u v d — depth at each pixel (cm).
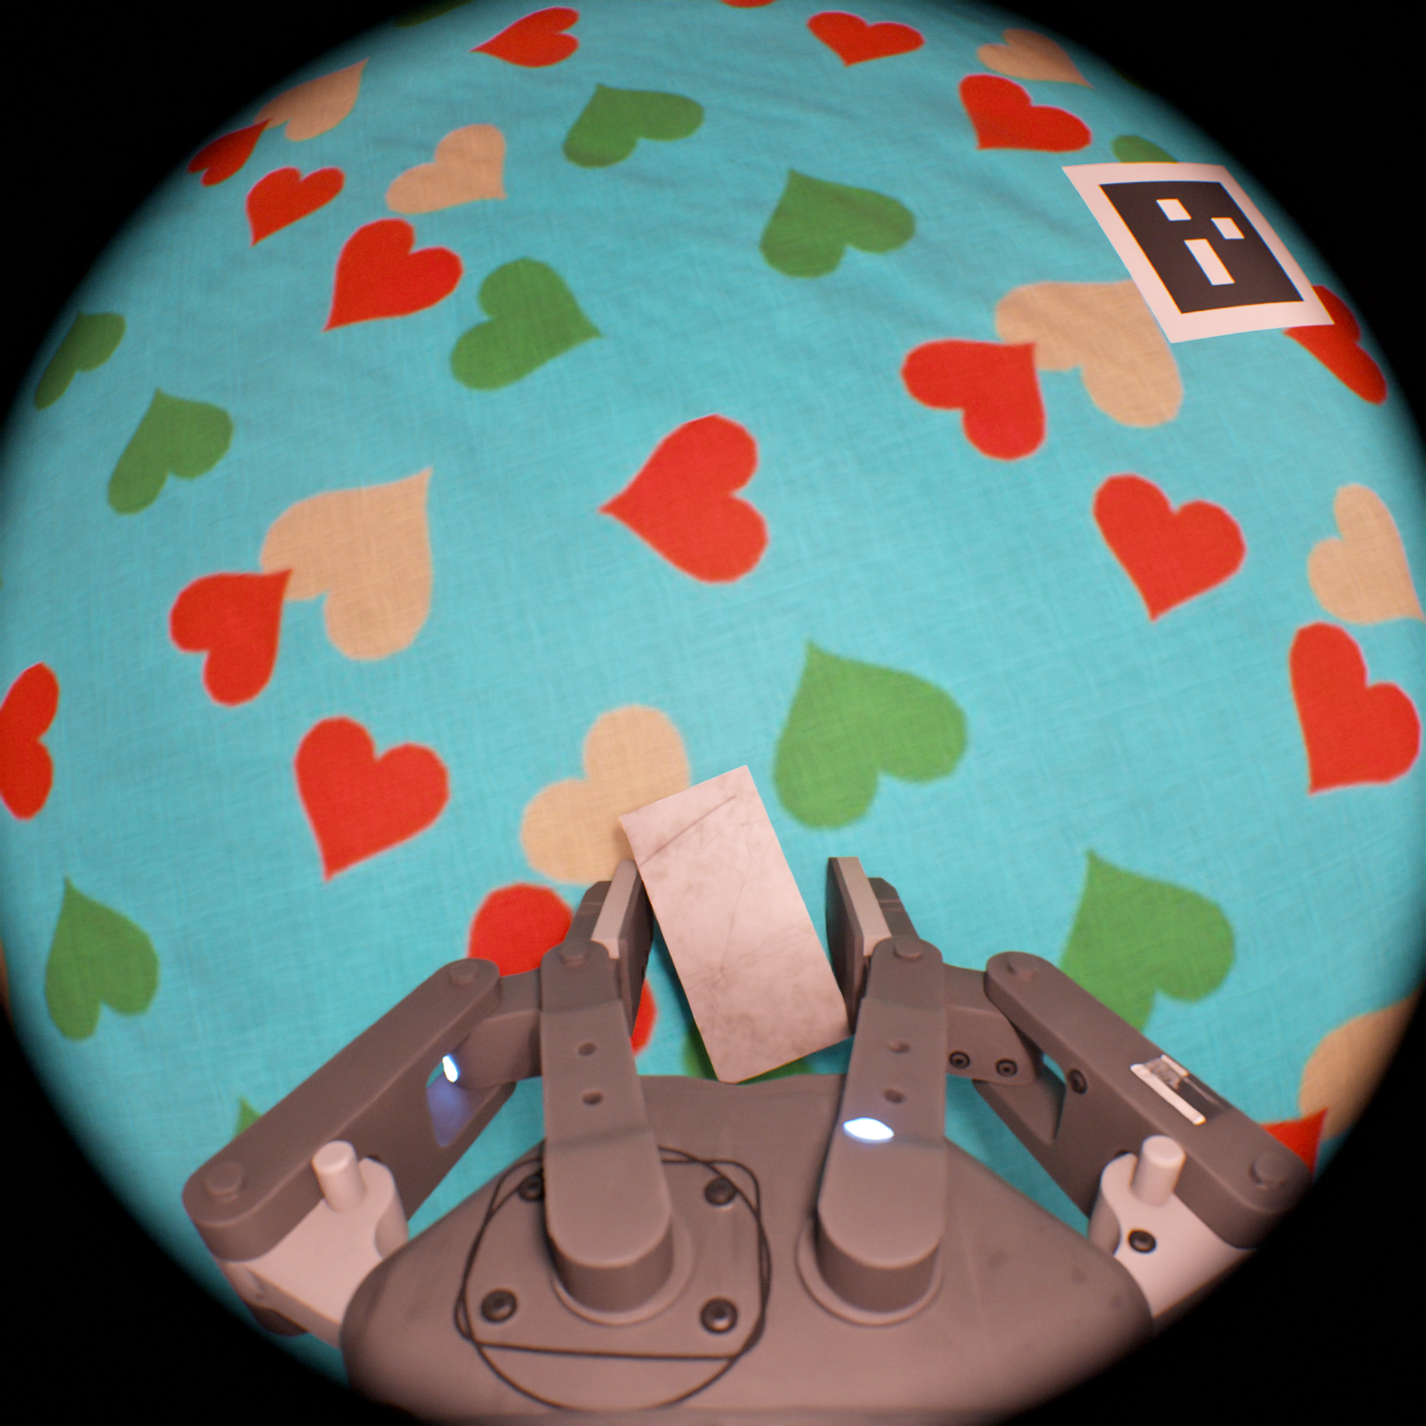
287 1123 7.8
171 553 19.7
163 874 17.7
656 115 22.0
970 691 17.5
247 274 21.8
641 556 18.7
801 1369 5.1
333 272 21.4
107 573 19.7
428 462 19.7
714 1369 5.2
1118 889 16.4
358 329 20.8
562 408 19.7
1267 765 16.7
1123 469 18.5
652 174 21.4
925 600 18.0
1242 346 19.1
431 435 19.8
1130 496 18.3
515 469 19.4
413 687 18.4
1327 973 15.6
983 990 11.0
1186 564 17.9
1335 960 15.6
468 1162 15.9
